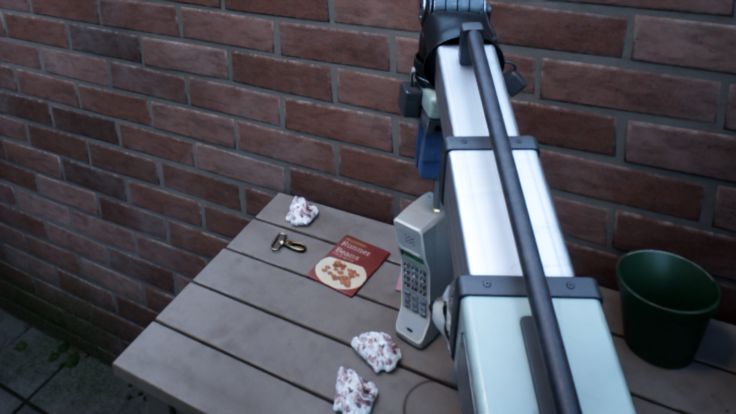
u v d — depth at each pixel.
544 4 0.932
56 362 1.871
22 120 1.716
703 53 0.843
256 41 1.224
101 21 1.439
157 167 1.483
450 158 0.563
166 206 1.505
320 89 1.179
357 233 1.149
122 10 1.390
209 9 1.265
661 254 0.902
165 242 1.551
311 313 0.982
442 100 0.655
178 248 1.532
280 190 1.305
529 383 0.406
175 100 1.387
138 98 1.448
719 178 0.875
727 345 0.875
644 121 0.907
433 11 0.757
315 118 1.203
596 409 0.391
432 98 0.777
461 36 0.643
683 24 0.845
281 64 1.208
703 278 0.862
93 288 1.770
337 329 0.950
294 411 0.830
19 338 1.966
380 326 0.949
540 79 0.967
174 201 1.485
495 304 0.448
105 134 1.547
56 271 1.851
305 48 1.170
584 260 1.010
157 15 1.340
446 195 0.584
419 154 0.855
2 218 1.916
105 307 1.766
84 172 1.635
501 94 0.625
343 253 1.096
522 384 0.406
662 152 0.903
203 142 1.383
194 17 1.287
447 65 0.665
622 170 0.941
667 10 0.852
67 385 1.794
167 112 1.410
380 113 1.130
